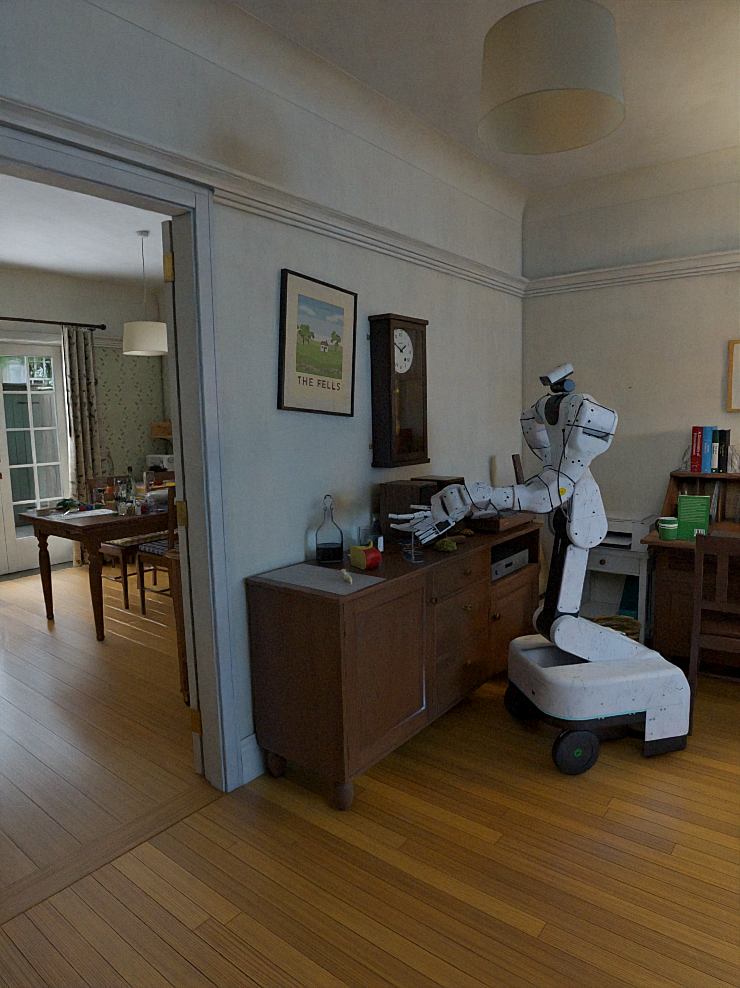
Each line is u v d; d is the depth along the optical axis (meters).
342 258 2.544
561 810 2.068
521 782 2.240
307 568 2.334
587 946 1.512
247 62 2.078
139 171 1.790
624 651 2.410
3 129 1.490
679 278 3.320
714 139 2.890
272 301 2.259
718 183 3.143
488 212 3.491
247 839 1.961
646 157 3.117
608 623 3.236
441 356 3.186
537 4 1.264
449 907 1.661
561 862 1.820
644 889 1.694
